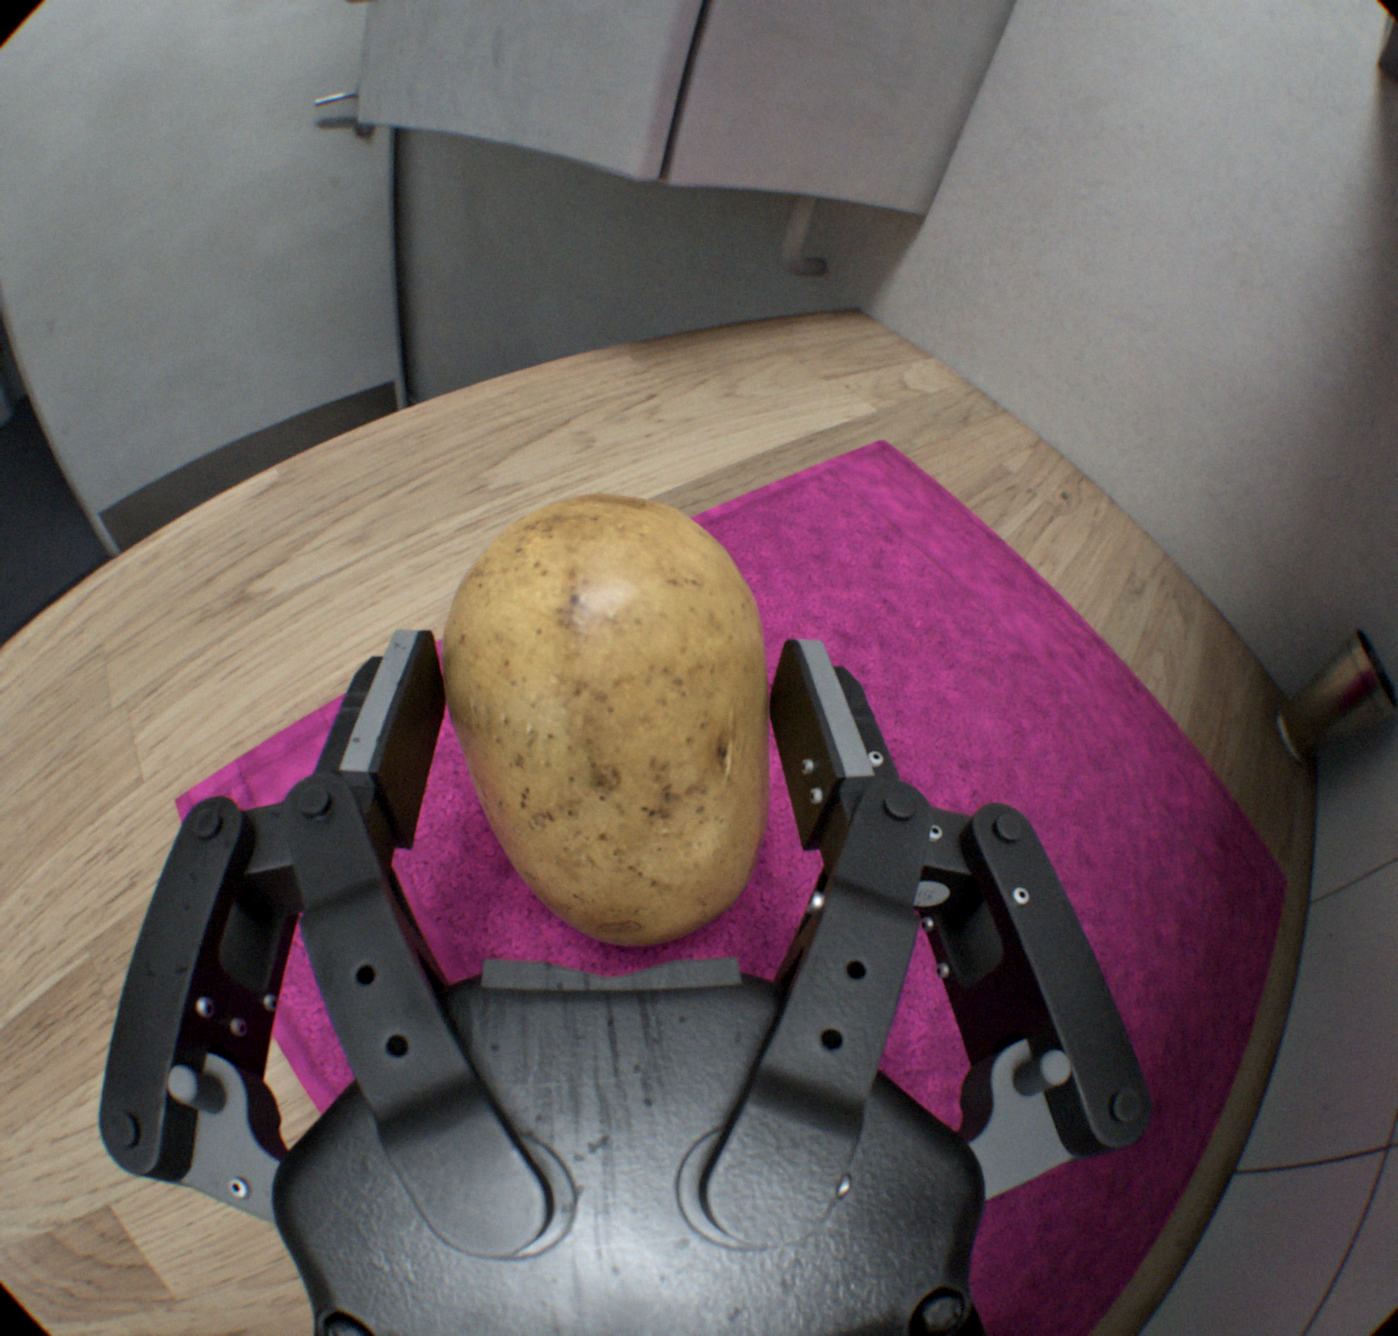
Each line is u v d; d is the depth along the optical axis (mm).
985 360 441
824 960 60
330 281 1026
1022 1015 65
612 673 95
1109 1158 134
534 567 98
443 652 110
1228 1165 128
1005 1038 70
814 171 286
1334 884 210
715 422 320
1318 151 108
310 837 66
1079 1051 55
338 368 1234
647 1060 54
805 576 259
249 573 200
